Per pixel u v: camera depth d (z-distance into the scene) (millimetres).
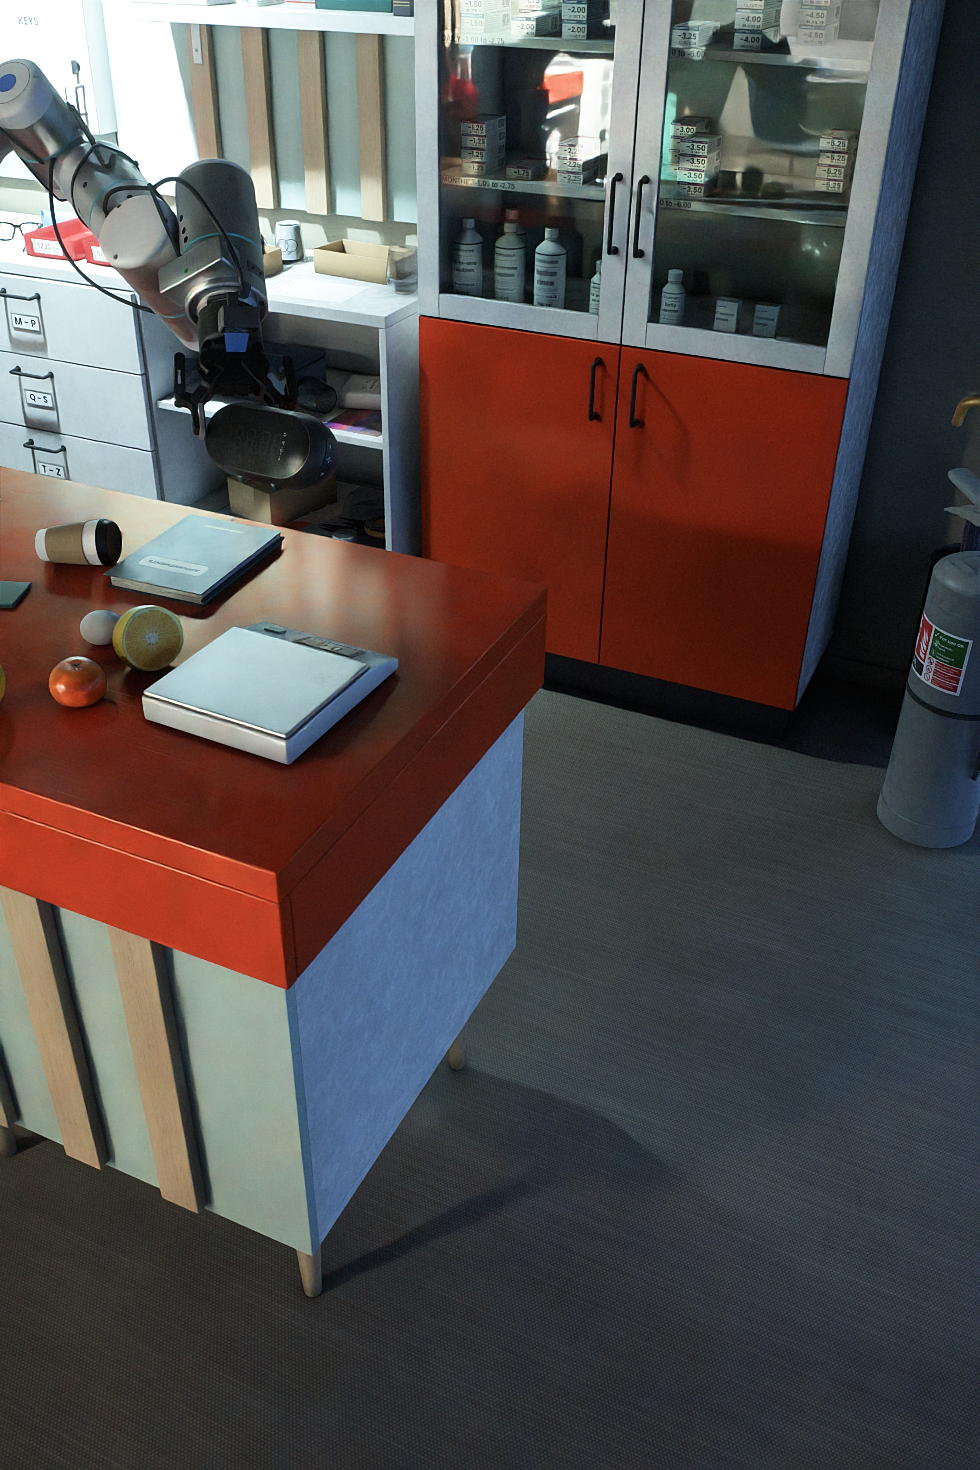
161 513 1982
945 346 2845
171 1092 1569
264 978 1368
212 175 1552
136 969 1467
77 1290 1880
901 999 2394
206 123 3284
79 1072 1647
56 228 1814
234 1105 1560
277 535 1880
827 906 2609
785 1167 2078
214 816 1350
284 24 2843
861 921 2572
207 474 3573
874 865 2719
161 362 3275
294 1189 1599
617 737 3111
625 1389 1767
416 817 1567
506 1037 2305
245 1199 1662
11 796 1399
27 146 1785
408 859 1629
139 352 3204
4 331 3349
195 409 1482
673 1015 2354
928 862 2729
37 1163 2065
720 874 2689
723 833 2804
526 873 2684
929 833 2751
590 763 3019
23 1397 1745
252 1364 1790
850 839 2792
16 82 1736
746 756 3051
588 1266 1925
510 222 2789
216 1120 1595
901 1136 2132
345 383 3292
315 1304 1868
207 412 3238
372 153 3137
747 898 2627
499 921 2036
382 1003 1669
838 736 3127
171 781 1400
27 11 3277
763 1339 1830
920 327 2847
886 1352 1815
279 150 3263
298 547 1888
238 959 1371
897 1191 2041
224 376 1503
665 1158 2091
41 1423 1716
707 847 2763
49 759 1432
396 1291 1887
